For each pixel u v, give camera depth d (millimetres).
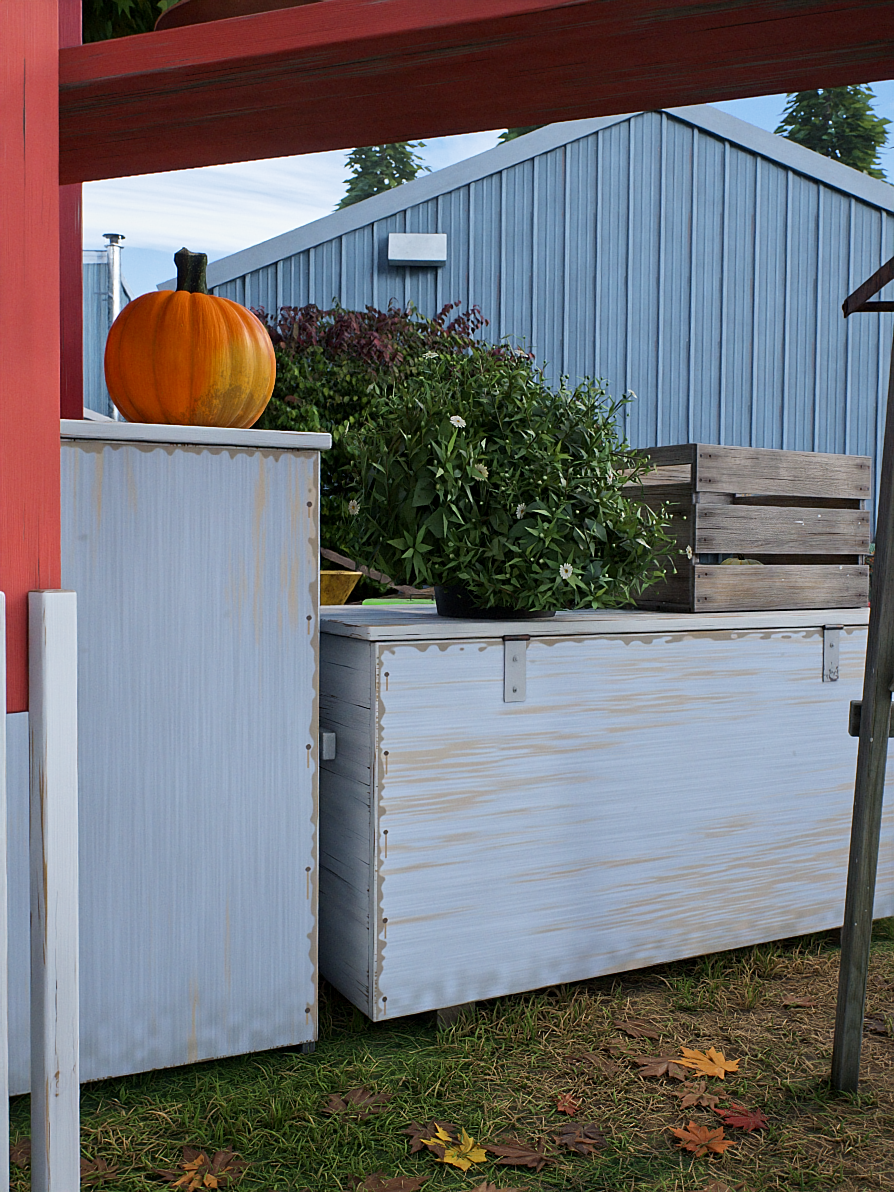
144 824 1375
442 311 7886
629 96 1062
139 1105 1340
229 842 1420
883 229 11029
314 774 1464
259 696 1429
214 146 1203
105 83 1042
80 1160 1215
